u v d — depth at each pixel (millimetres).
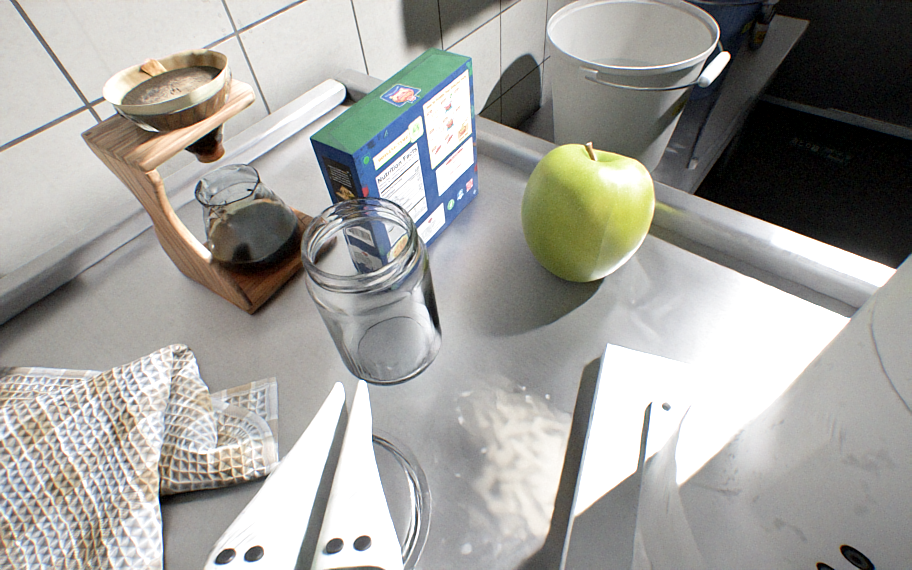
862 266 341
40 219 422
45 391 350
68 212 437
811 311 346
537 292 376
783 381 220
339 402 194
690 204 393
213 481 289
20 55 366
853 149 1595
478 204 444
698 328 345
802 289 359
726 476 195
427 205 385
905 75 1358
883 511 125
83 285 418
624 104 747
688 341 339
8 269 420
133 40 419
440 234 424
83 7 383
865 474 127
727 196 1548
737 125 982
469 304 373
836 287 345
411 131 330
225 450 290
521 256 400
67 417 316
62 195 427
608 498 264
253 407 330
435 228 411
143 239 449
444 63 353
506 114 970
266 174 498
